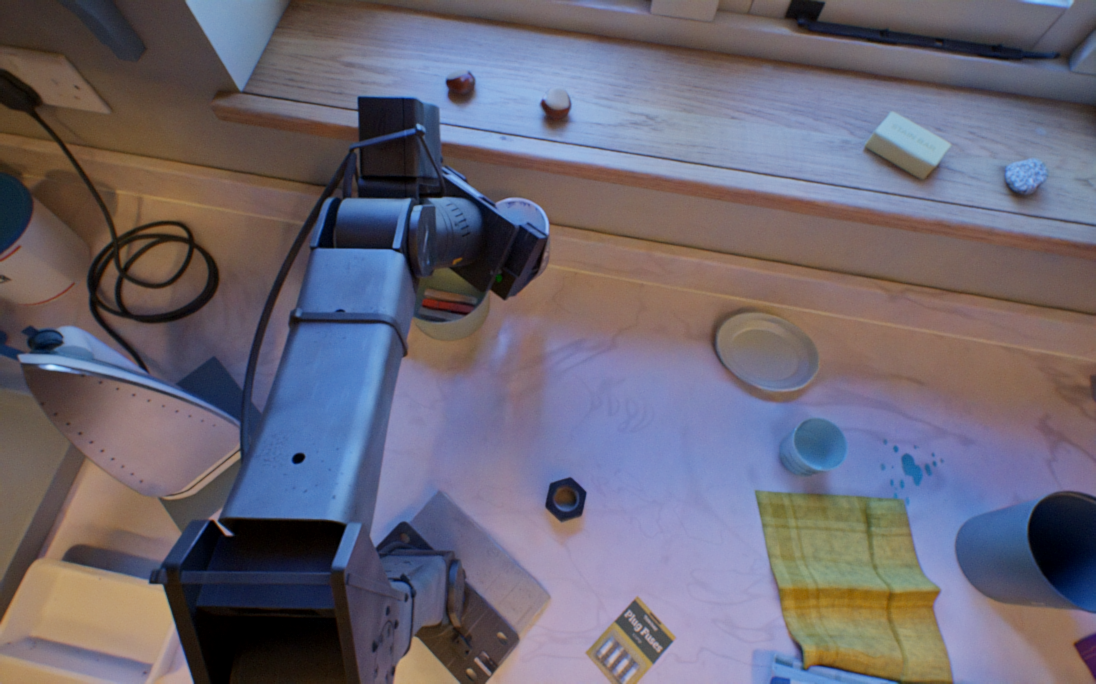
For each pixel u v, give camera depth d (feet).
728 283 2.615
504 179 2.386
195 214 2.892
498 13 2.336
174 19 1.962
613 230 2.557
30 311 2.683
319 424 0.978
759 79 2.240
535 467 2.407
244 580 0.808
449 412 2.498
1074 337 2.469
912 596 2.144
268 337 2.633
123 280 2.747
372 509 1.008
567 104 2.117
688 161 2.089
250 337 2.633
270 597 0.850
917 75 2.225
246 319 2.668
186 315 2.659
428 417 2.489
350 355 1.061
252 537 0.901
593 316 2.675
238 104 2.189
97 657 2.127
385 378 1.072
